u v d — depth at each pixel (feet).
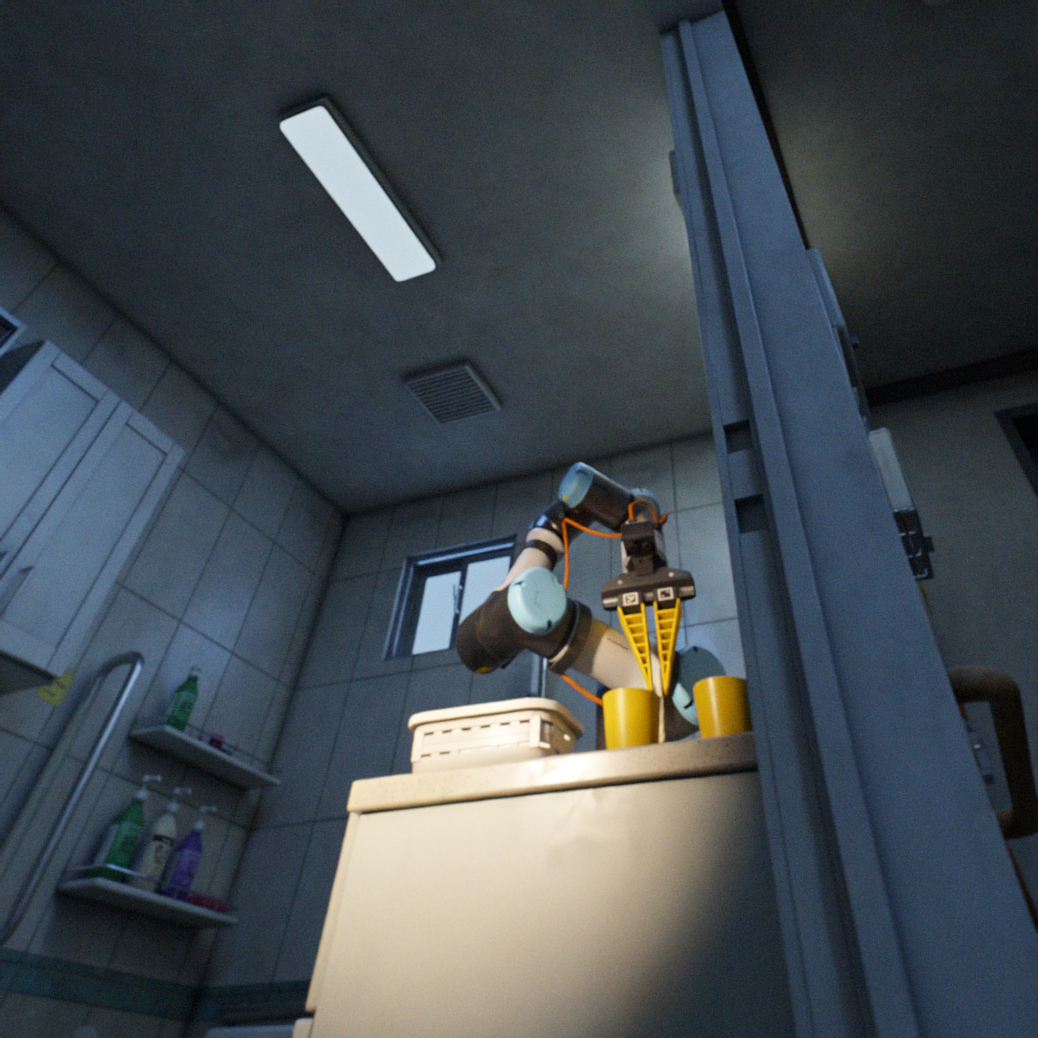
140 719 6.942
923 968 1.363
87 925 6.172
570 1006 1.789
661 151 6.656
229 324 8.162
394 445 9.472
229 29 6.019
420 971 1.957
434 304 7.898
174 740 6.901
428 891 2.083
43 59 6.223
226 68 6.237
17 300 7.088
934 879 1.440
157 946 6.615
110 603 7.055
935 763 1.566
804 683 1.773
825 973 1.406
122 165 6.875
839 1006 1.369
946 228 7.120
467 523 9.606
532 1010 1.811
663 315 7.924
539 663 7.421
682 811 1.982
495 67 6.182
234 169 6.876
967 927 1.378
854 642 1.796
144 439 7.232
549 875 1.996
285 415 9.143
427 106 6.424
